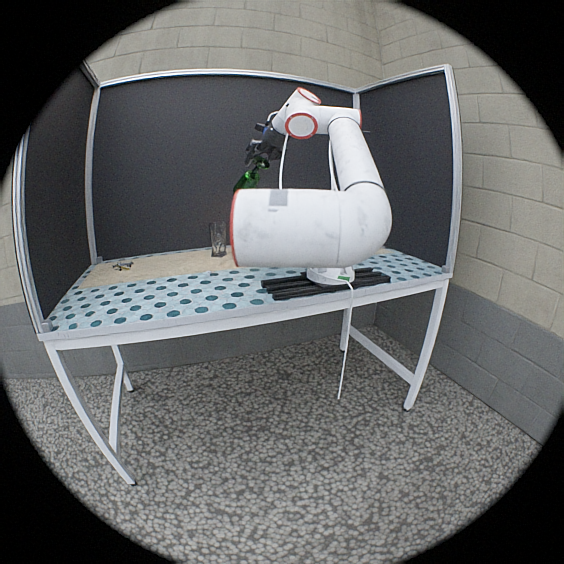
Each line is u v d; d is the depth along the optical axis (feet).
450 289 4.966
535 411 2.838
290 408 4.589
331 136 1.819
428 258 3.841
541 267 2.933
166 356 5.398
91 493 2.113
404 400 4.612
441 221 3.487
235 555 1.832
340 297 2.722
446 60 3.369
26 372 3.872
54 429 2.975
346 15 4.169
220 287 2.790
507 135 2.942
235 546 1.975
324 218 1.160
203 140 3.868
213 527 2.227
